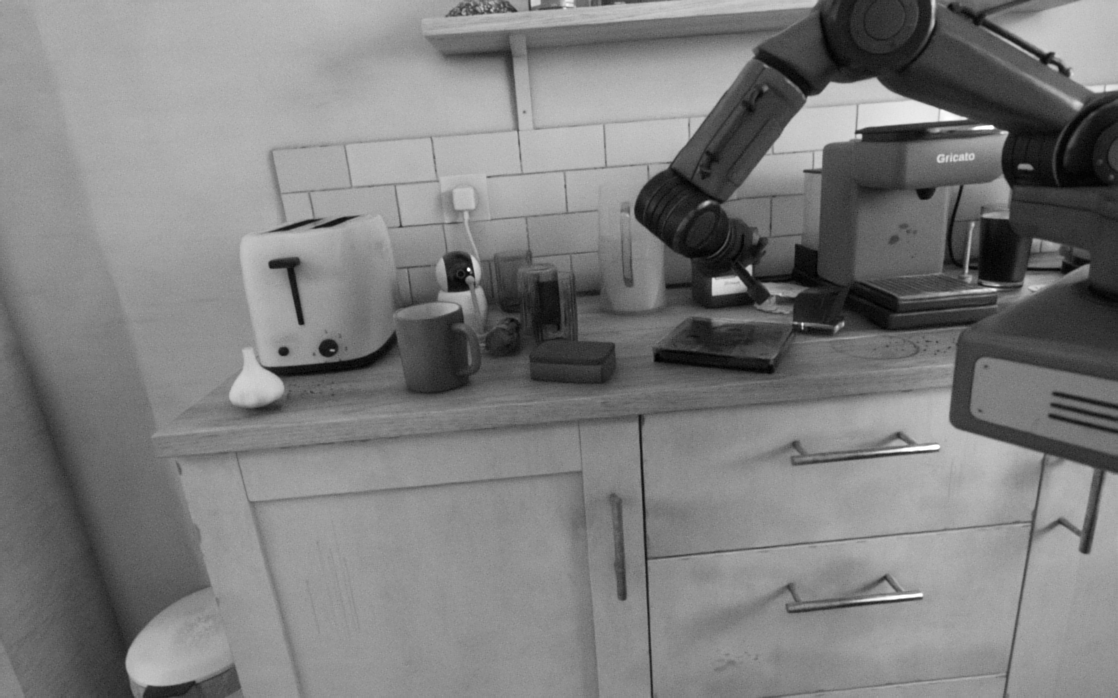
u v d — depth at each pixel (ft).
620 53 3.462
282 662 2.610
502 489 2.455
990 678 2.837
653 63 3.486
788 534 2.554
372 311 2.827
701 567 2.579
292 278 2.611
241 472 2.349
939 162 2.521
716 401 2.313
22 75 3.341
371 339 2.810
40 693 3.692
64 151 3.462
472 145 3.538
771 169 3.663
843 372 2.321
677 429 2.388
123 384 3.870
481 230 3.680
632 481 2.444
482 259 3.730
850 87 3.577
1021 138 1.928
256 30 3.336
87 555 4.146
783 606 2.659
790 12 2.948
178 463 2.323
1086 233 1.692
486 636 2.657
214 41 3.341
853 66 1.745
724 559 2.574
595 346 2.508
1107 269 1.553
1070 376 1.289
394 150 3.524
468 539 2.513
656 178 1.982
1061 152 1.774
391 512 2.459
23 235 3.581
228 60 3.371
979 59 1.719
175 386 3.891
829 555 2.595
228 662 3.425
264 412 2.376
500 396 2.351
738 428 2.401
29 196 3.521
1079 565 2.709
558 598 2.619
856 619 2.700
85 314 3.731
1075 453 1.318
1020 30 3.534
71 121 3.419
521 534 2.519
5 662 3.511
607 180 3.633
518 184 3.614
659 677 2.737
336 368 2.741
